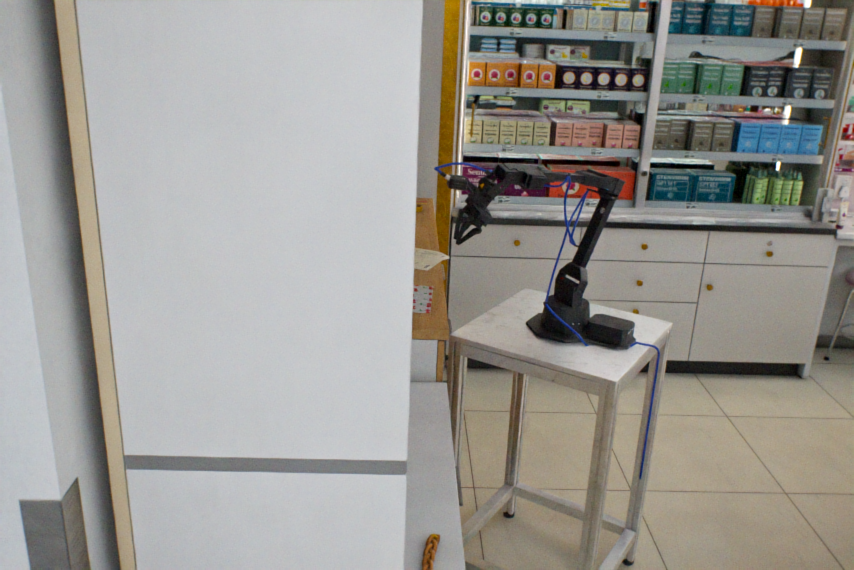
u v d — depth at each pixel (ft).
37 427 2.407
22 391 2.364
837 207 13.343
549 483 9.932
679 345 12.688
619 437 11.067
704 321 12.553
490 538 8.863
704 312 12.500
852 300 13.926
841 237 12.085
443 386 6.940
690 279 12.302
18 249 2.212
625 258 12.158
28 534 2.533
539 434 11.062
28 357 2.326
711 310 12.491
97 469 2.801
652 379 7.770
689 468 10.380
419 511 5.224
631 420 11.539
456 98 11.330
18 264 2.227
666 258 12.174
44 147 2.318
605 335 7.032
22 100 2.176
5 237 2.199
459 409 7.359
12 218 2.181
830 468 10.505
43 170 2.316
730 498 9.769
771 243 12.124
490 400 11.958
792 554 8.791
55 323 2.426
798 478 10.249
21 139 2.177
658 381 7.733
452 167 11.673
